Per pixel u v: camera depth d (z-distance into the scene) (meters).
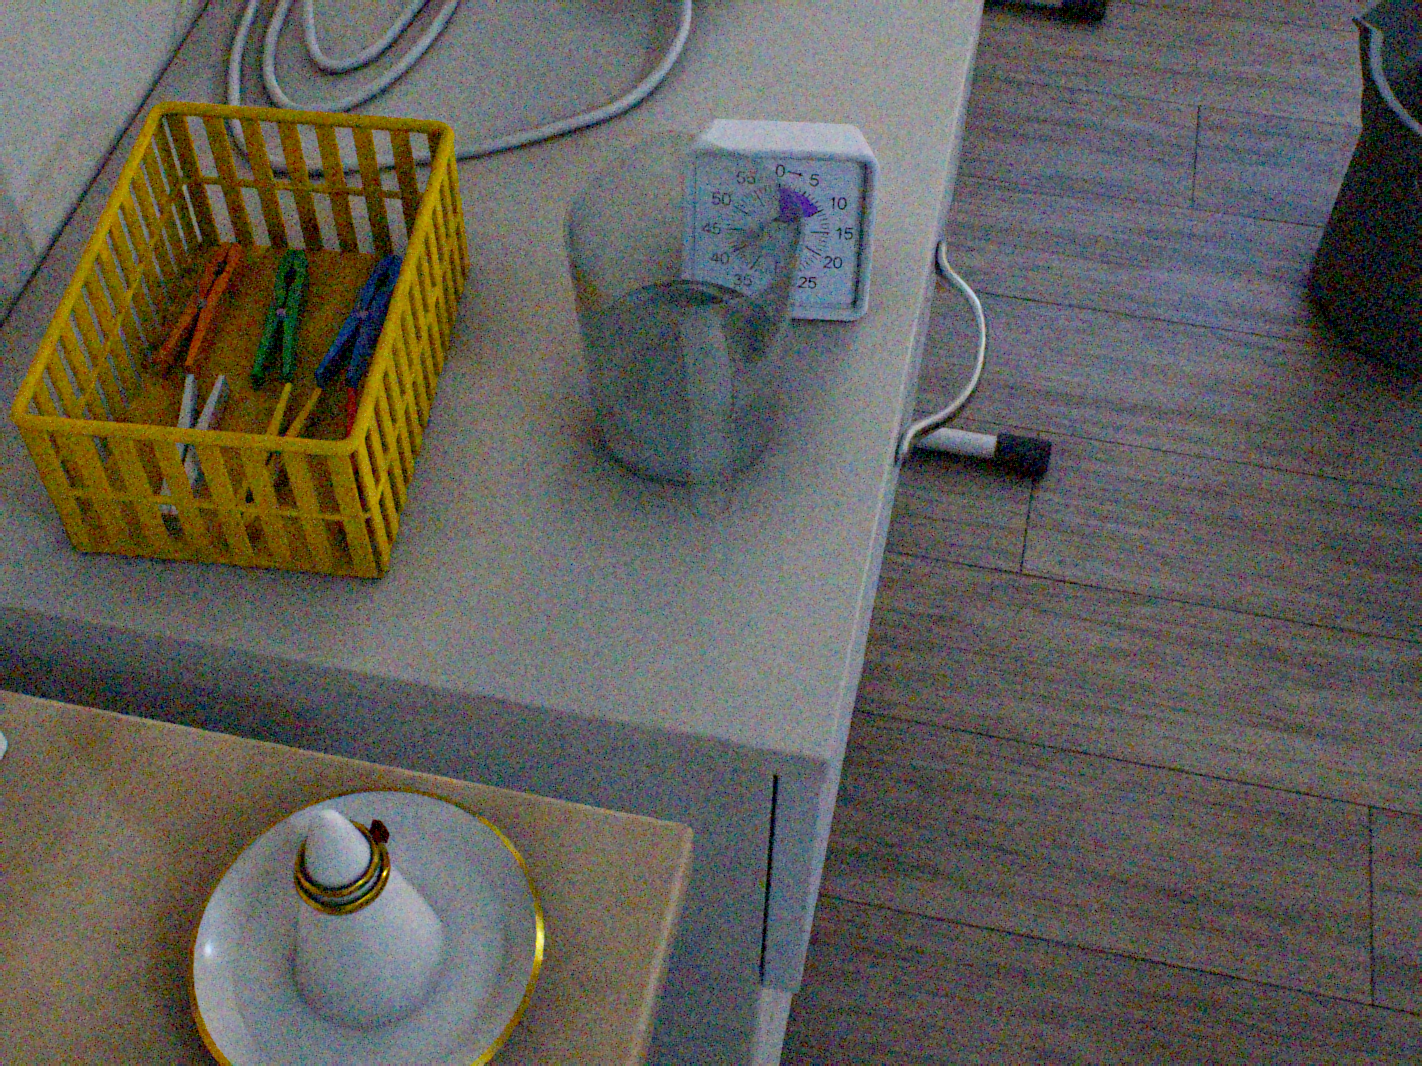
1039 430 1.873
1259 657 1.696
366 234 0.790
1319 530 1.791
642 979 0.477
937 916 1.531
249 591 0.669
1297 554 1.773
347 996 0.454
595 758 0.668
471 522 0.689
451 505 0.695
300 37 0.877
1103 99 2.210
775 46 0.873
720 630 0.658
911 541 1.782
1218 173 2.125
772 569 0.675
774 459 0.709
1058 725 1.650
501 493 0.698
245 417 0.719
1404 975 1.498
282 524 0.650
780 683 0.644
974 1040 1.463
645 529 0.687
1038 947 1.514
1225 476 1.835
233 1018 0.463
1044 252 2.040
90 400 0.682
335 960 0.444
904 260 0.780
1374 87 1.757
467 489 0.700
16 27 0.735
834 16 0.888
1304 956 1.509
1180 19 2.310
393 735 0.688
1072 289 2.003
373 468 0.646
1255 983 1.494
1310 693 1.671
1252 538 1.785
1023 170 2.128
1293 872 1.557
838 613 0.663
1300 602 1.736
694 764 0.655
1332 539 1.784
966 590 1.745
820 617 0.662
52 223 0.790
